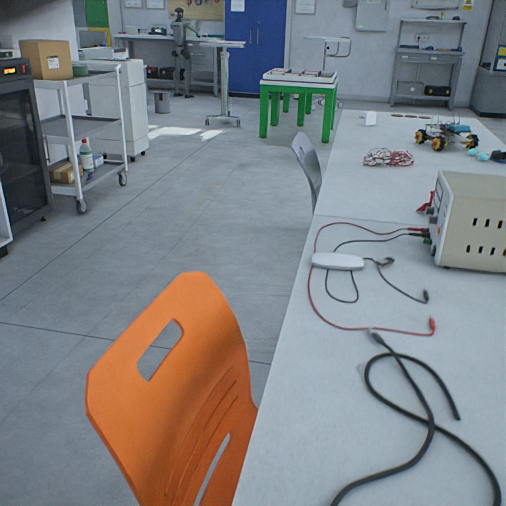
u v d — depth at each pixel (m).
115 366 0.673
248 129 5.862
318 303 0.898
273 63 7.761
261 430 0.618
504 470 0.575
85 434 1.564
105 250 2.771
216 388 0.883
